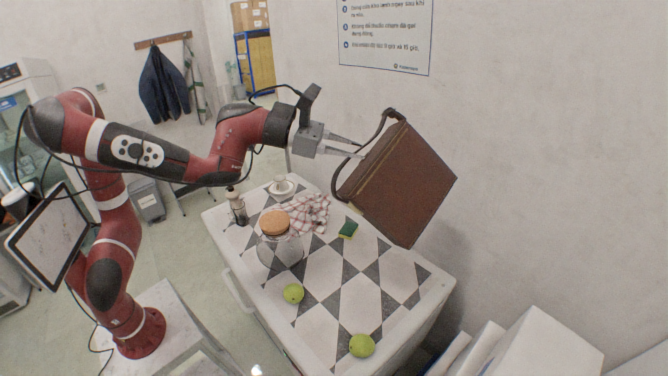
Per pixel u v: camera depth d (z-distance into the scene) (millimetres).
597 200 438
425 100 754
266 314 739
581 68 373
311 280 842
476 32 529
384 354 612
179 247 2156
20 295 1413
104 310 493
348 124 1098
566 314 578
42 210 387
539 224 593
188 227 2391
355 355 582
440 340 1172
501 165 635
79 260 470
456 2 527
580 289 525
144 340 636
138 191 2204
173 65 2042
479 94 605
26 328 1283
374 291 788
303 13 994
